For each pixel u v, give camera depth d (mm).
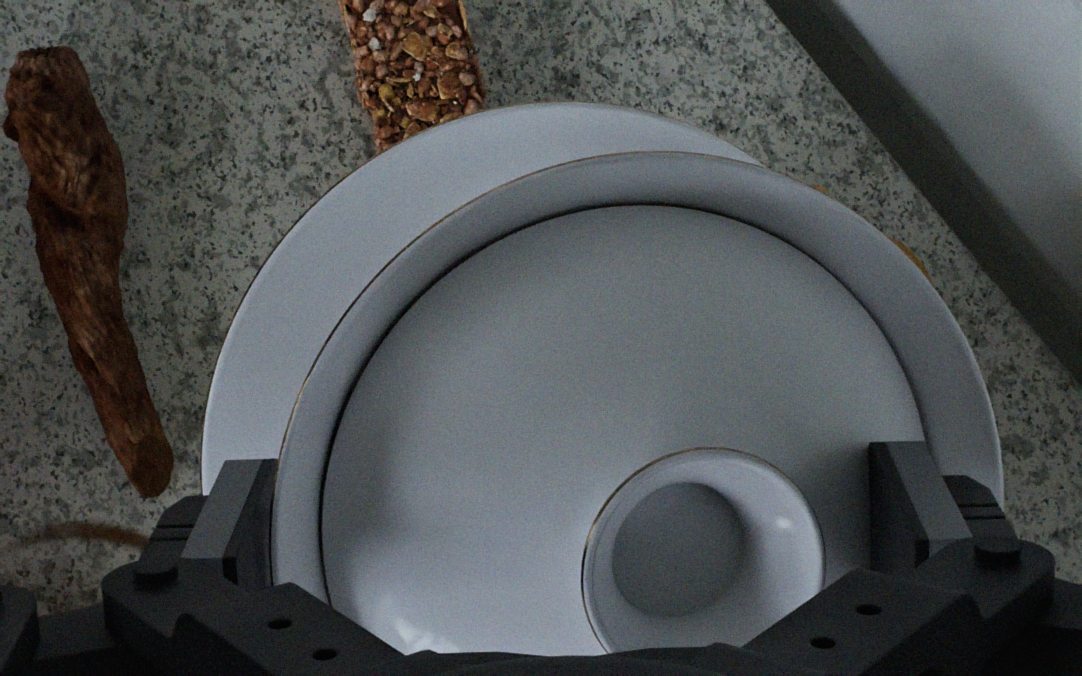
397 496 260
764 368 263
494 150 311
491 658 211
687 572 258
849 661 191
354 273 312
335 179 650
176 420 634
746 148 662
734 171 265
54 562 625
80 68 629
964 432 280
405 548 260
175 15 654
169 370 637
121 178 628
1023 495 651
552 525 256
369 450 262
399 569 261
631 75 662
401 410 261
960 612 205
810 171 662
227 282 642
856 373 271
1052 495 652
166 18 654
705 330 261
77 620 232
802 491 263
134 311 639
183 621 209
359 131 653
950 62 637
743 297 265
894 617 200
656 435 257
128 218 643
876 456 262
